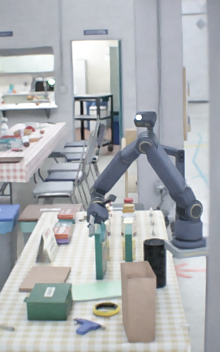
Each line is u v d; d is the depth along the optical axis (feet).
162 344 6.594
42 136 23.481
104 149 37.161
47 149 23.155
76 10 32.954
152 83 18.392
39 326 7.115
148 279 6.494
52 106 33.295
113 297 7.922
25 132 25.013
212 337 1.973
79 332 6.874
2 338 6.800
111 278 8.667
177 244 7.391
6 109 33.185
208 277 2.077
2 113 33.620
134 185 22.140
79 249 10.043
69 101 33.968
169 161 7.167
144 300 6.540
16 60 48.564
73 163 23.712
